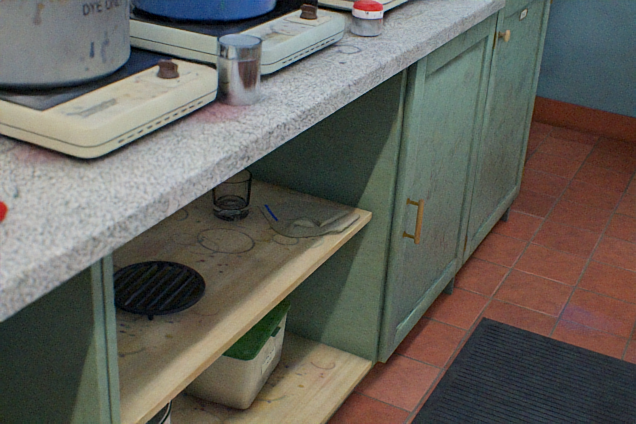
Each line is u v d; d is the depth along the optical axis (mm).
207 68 1351
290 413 1950
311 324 2192
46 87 1209
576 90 3941
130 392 1374
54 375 1171
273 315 2018
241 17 1565
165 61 1288
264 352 1966
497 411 2182
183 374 1425
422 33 1839
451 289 2662
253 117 1341
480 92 2331
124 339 1498
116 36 1254
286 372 2082
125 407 1341
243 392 1924
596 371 2359
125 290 1602
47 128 1140
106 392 1155
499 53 2434
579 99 3949
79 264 979
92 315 1091
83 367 1137
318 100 1429
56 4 1159
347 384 2057
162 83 1270
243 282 1690
